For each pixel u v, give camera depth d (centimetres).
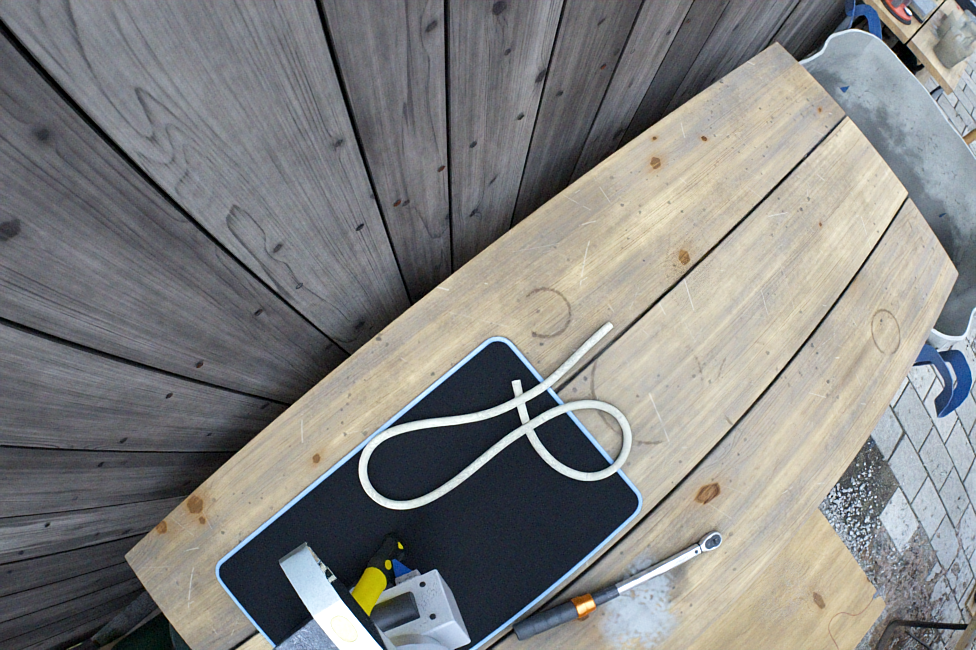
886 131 133.7
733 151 78.2
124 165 24.0
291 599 60.7
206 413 63.3
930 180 129.3
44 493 41.1
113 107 20.1
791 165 78.9
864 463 151.1
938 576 144.0
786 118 81.0
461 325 69.7
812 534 145.1
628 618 63.4
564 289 71.5
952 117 192.4
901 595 142.2
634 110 88.1
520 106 57.1
